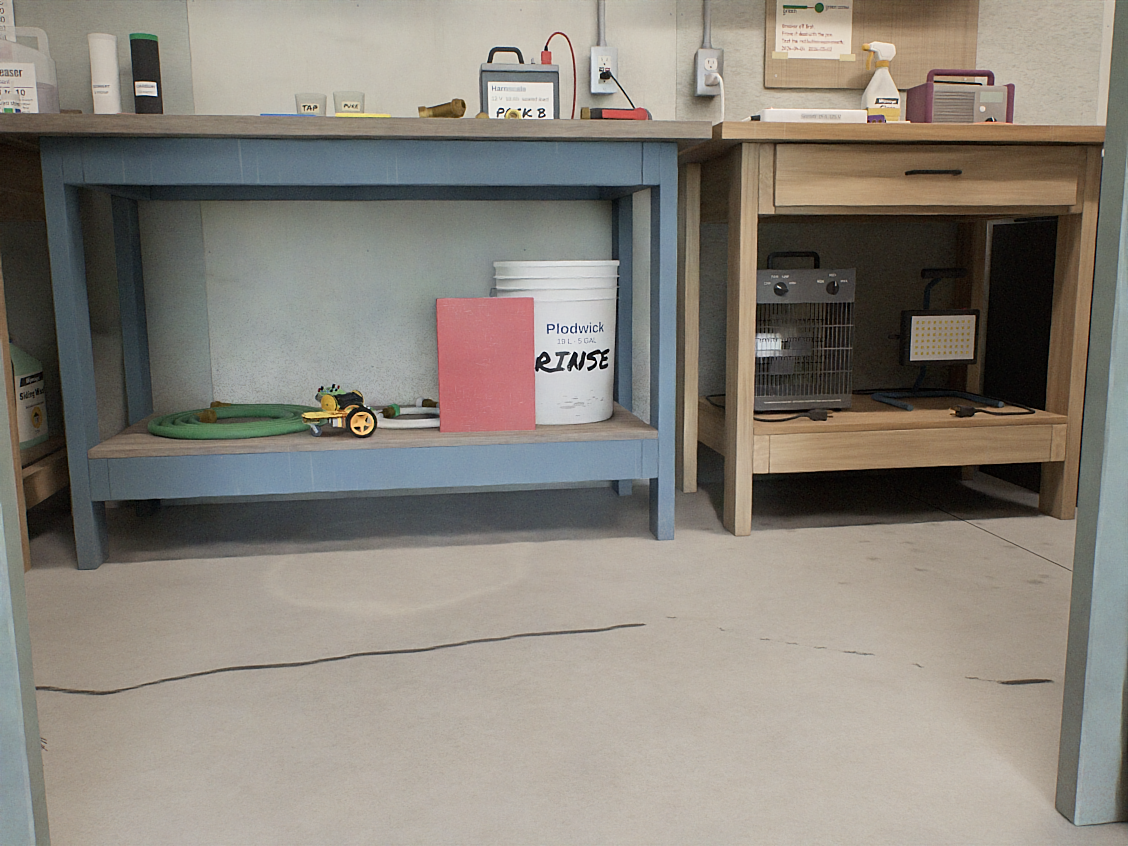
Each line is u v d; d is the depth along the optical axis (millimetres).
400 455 2102
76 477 2012
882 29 2660
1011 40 2731
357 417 2110
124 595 1884
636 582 1932
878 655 1565
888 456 2269
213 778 1208
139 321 2420
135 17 2399
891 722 1338
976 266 2697
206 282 2518
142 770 1229
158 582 1960
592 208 2633
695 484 2676
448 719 1359
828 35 2641
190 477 2045
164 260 2495
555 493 2684
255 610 1795
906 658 1552
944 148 2155
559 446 2151
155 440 2113
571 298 2214
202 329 2535
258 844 1070
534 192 2542
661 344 2149
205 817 1123
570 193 2556
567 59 2564
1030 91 2762
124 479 2026
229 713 1383
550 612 1771
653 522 2256
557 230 2628
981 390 2881
